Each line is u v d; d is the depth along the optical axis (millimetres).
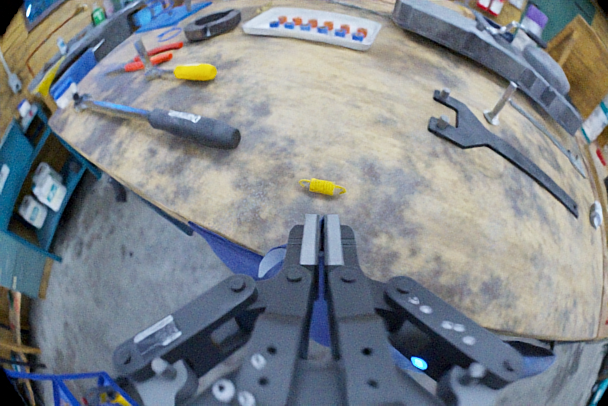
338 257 85
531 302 125
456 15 262
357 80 228
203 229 149
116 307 850
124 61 297
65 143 800
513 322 120
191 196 166
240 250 149
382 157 183
